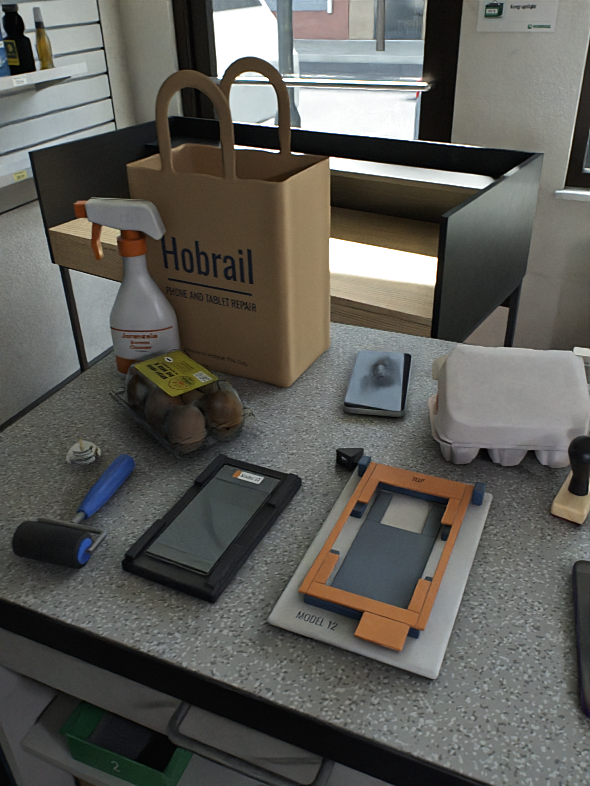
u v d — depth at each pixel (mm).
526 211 1720
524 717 483
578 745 465
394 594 565
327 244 876
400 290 1550
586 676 500
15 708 858
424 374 888
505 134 2159
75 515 677
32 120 2175
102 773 840
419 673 508
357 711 491
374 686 508
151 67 2528
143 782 814
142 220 794
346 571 588
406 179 1769
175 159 903
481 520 640
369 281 1599
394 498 669
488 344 2518
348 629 539
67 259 2006
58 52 2220
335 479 713
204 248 825
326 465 733
